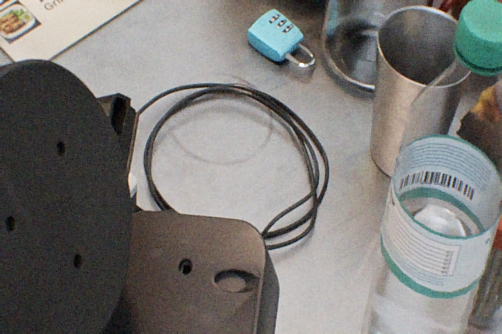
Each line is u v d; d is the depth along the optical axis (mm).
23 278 281
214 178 847
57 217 292
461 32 603
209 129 875
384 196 853
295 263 809
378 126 847
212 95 896
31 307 282
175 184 840
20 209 282
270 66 921
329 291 798
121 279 309
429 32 852
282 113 879
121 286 309
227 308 330
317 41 943
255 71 916
